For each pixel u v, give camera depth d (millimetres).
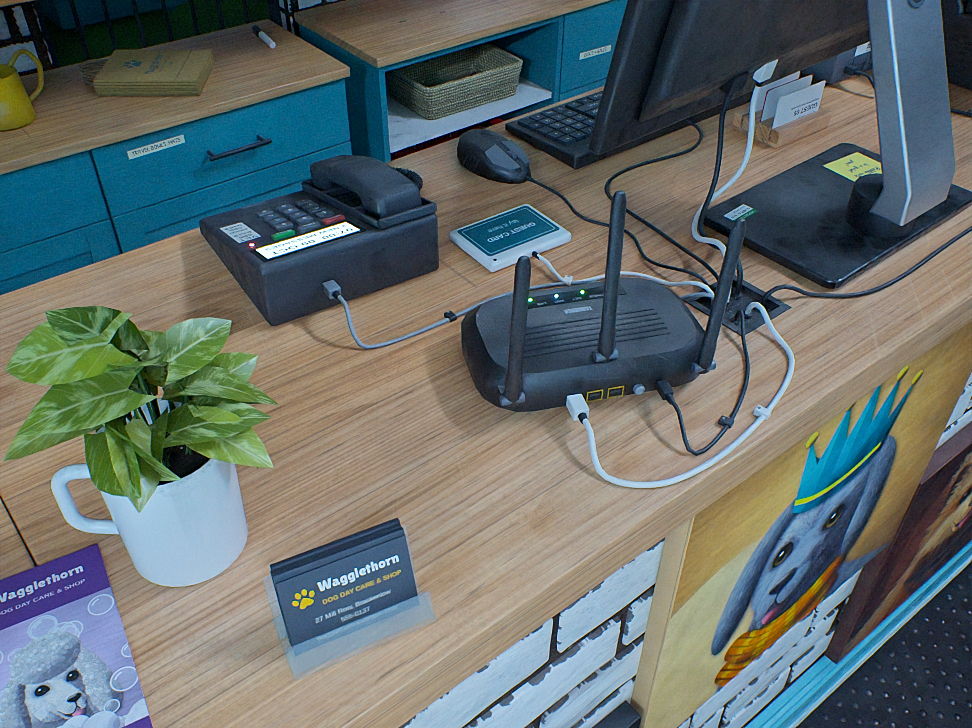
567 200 1001
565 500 671
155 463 512
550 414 742
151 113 1994
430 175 1049
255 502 668
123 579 616
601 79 2814
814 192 997
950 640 1659
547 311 778
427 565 625
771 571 975
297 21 2485
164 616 594
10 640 578
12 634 582
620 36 765
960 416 1241
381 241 834
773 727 1450
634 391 738
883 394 900
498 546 638
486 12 2494
